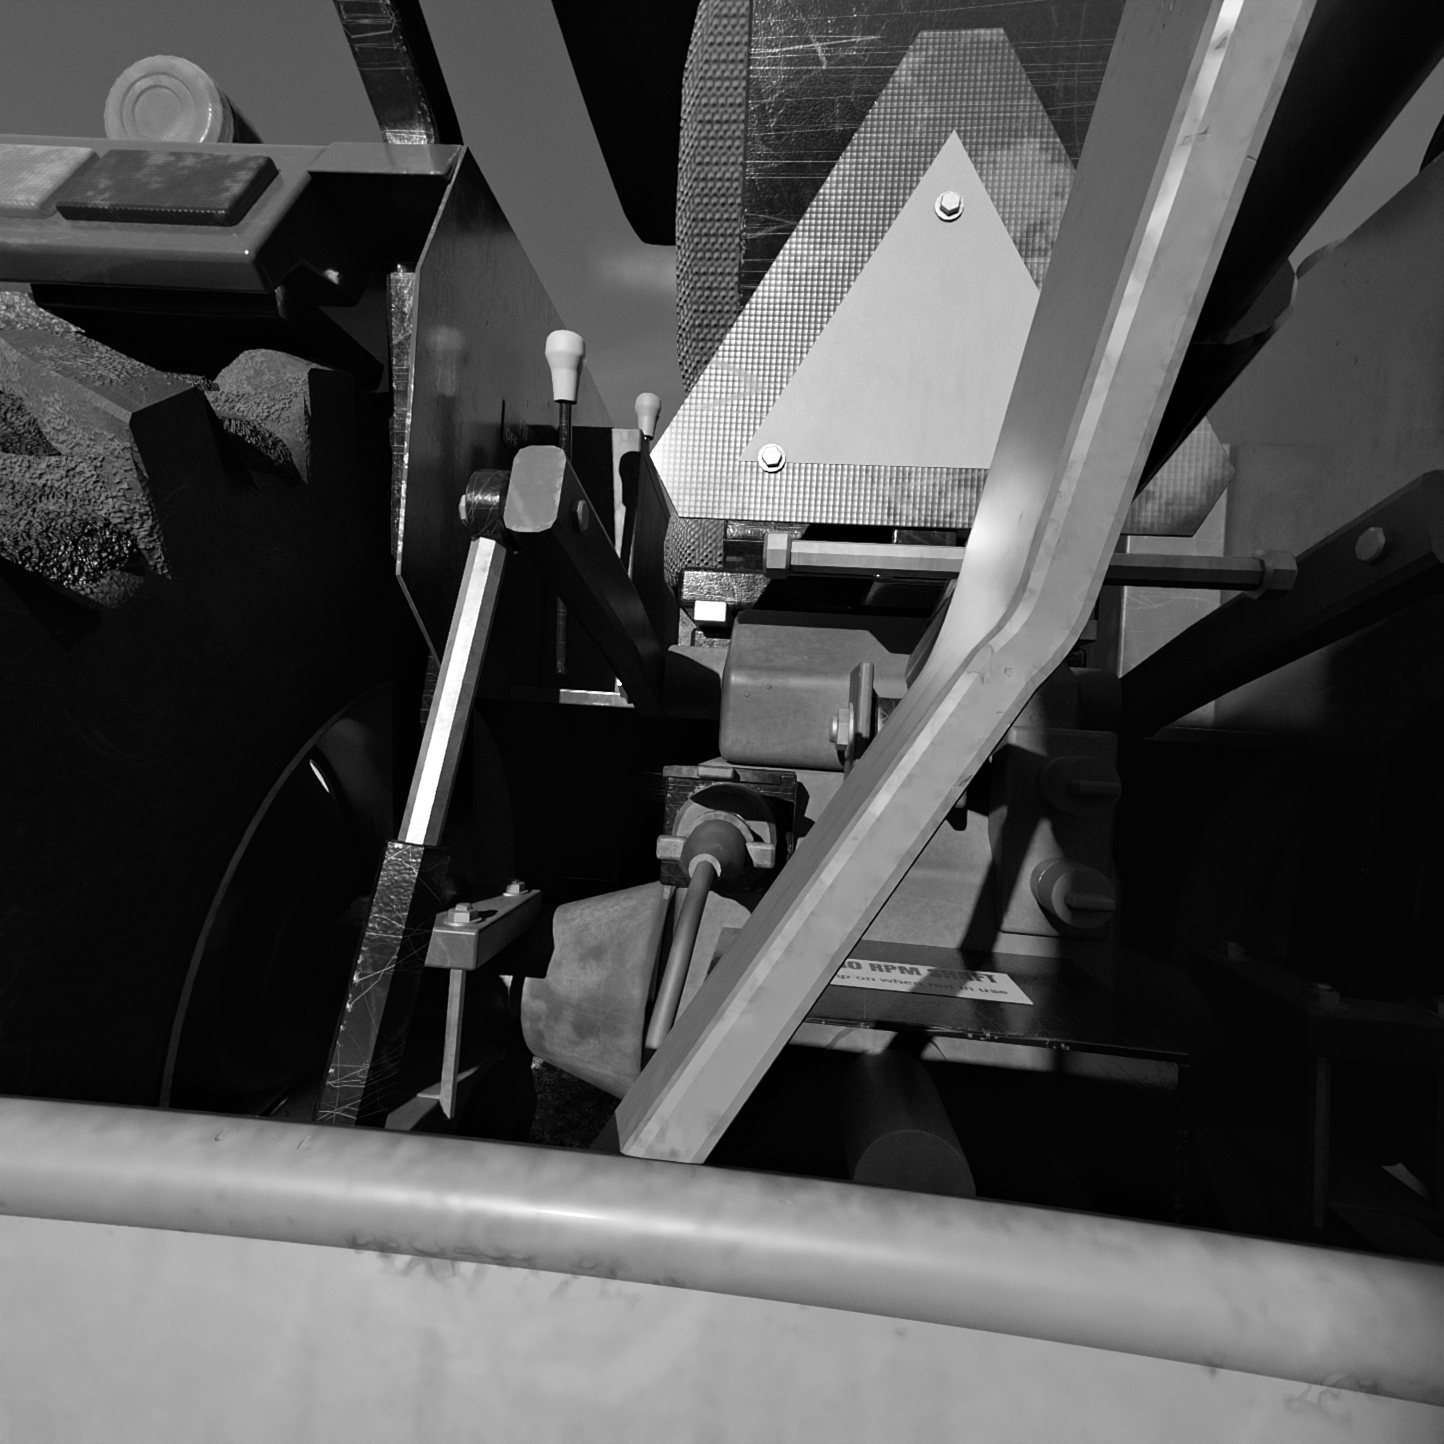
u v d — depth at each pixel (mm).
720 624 644
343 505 641
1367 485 604
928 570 276
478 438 654
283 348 658
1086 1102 447
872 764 104
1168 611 788
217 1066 729
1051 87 623
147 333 650
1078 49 616
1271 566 262
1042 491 87
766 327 484
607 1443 83
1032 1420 79
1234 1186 947
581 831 1516
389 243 660
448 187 584
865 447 476
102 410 442
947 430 472
